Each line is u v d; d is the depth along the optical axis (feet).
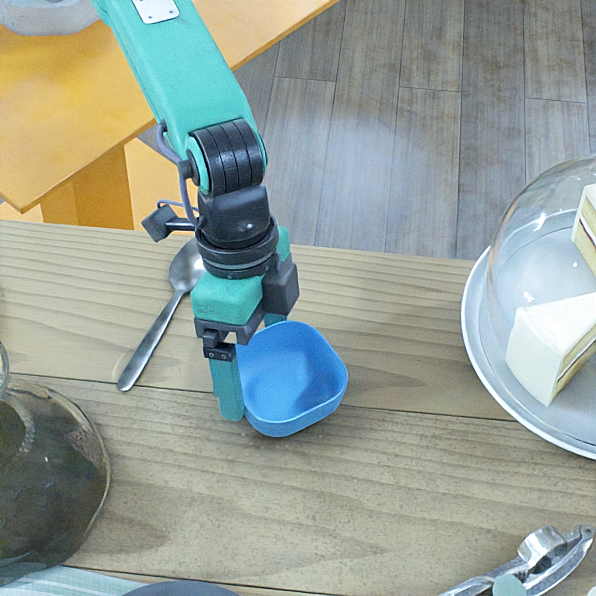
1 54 5.247
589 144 8.136
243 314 3.475
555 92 8.442
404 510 3.659
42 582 3.496
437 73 8.542
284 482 3.714
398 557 3.565
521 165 8.008
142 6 3.659
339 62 8.599
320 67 8.564
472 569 3.543
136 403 3.881
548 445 3.802
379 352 4.012
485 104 8.357
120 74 5.172
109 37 5.318
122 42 3.703
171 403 3.883
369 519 3.640
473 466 3.754
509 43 8.750
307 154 8.045
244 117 3.434
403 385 3.934
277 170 7.954
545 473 3.740
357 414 3.865
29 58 5.231
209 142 3.315
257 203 3.421
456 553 3.574
